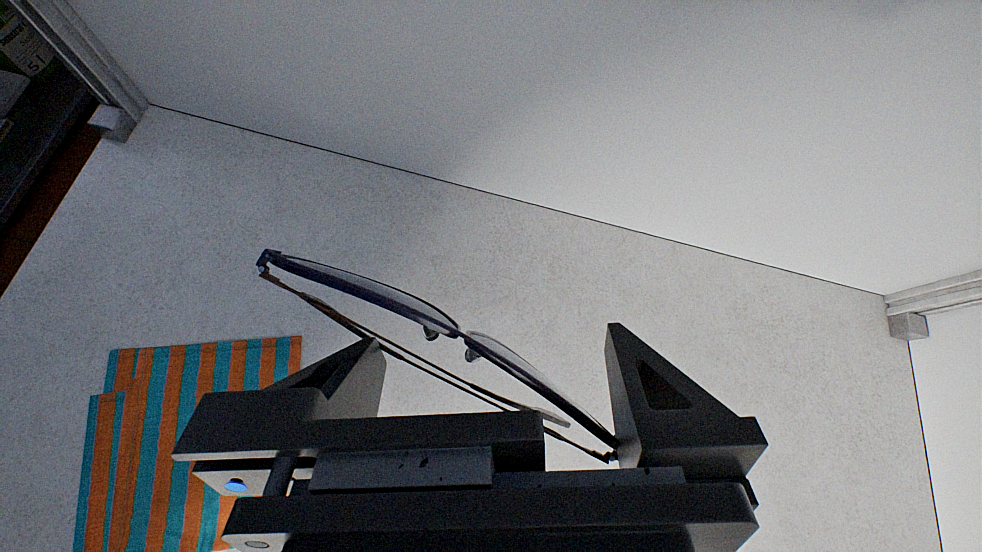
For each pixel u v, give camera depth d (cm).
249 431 10.3
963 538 48.5
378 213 52.6
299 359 45.1
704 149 41.2
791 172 41.8
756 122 37.0
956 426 51.6
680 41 31.5
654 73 34.5
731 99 35.3
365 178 53.9
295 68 41.9
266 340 45.5
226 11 37.1
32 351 42.0
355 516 8.7
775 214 48.5
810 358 55.7
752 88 34.0
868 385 55.7
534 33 33.3
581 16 31.3
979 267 50.2
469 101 41.4
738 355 54.1
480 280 51.9
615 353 14.0
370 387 14.7
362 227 51.7
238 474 10.9
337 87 43.2
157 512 39.0
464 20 33.4
